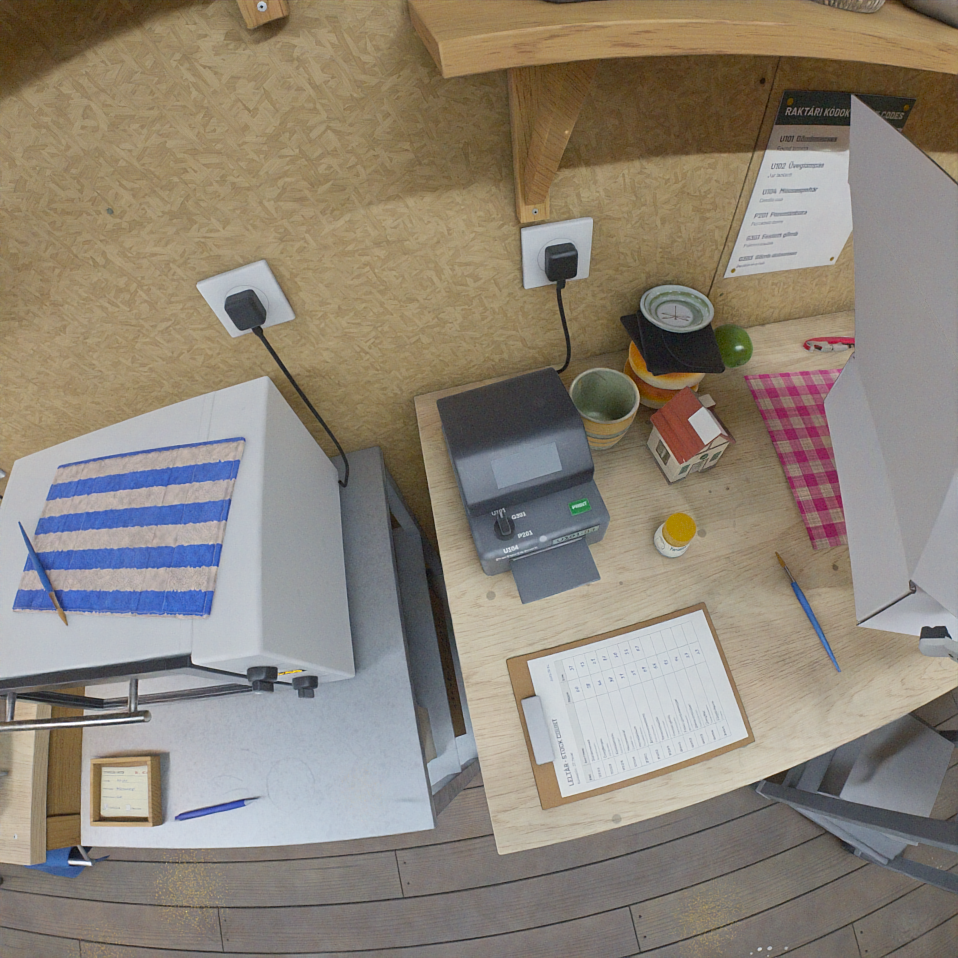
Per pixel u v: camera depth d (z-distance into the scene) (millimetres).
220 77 288
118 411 568
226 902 1043
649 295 580
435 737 832
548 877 1038
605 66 341
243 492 451
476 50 191
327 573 583
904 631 315
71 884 1053
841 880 913
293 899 1048
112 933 983
